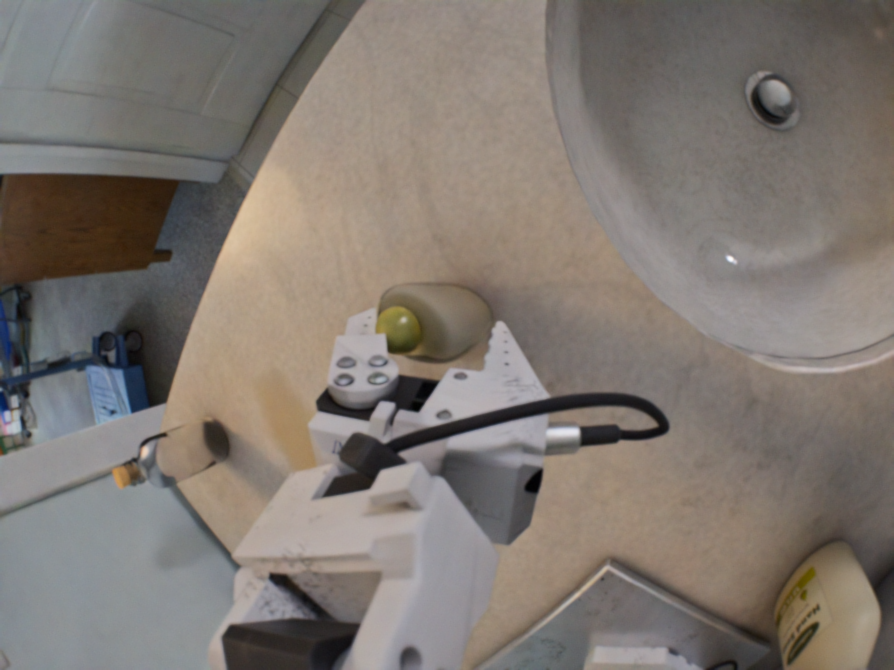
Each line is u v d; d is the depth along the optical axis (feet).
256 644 0.204
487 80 0.687
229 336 1.000
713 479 0.626
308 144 0.842
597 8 0.836
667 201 1.047
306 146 0.844
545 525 0.755
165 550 1.143
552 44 0.698
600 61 0.936
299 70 4.124
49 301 7.925
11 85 1.710
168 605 0.990
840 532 0.515
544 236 0.692
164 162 3.835
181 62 3.082
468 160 0.722
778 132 0.923
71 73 2.188
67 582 0.786
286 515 0.343
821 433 0.536
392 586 0.233
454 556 0.269
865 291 0.687
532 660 0.771
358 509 0.304
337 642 0.204
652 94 1.025
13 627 0.504
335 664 0.191
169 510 1.276
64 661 0.566
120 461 1.237
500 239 0.721
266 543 0.314
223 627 0.249
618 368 0.674
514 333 0.733
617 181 0.997
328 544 0.279
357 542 0.267
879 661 0.270
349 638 0.212
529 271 0.710
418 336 0.528
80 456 1.120
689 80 0.992
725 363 0.603
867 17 0.575
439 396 0.426
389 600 0.223
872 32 0.593
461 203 0.738
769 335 0.726
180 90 3.308
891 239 0.678
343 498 0.328
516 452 0.353
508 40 0.661
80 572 0.849
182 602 1.033
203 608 1.065
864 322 0.612
